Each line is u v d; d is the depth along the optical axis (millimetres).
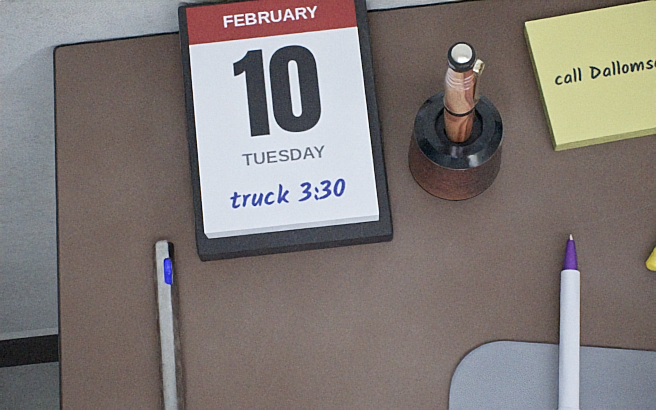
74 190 646
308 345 609
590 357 598
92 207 642
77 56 675
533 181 634
